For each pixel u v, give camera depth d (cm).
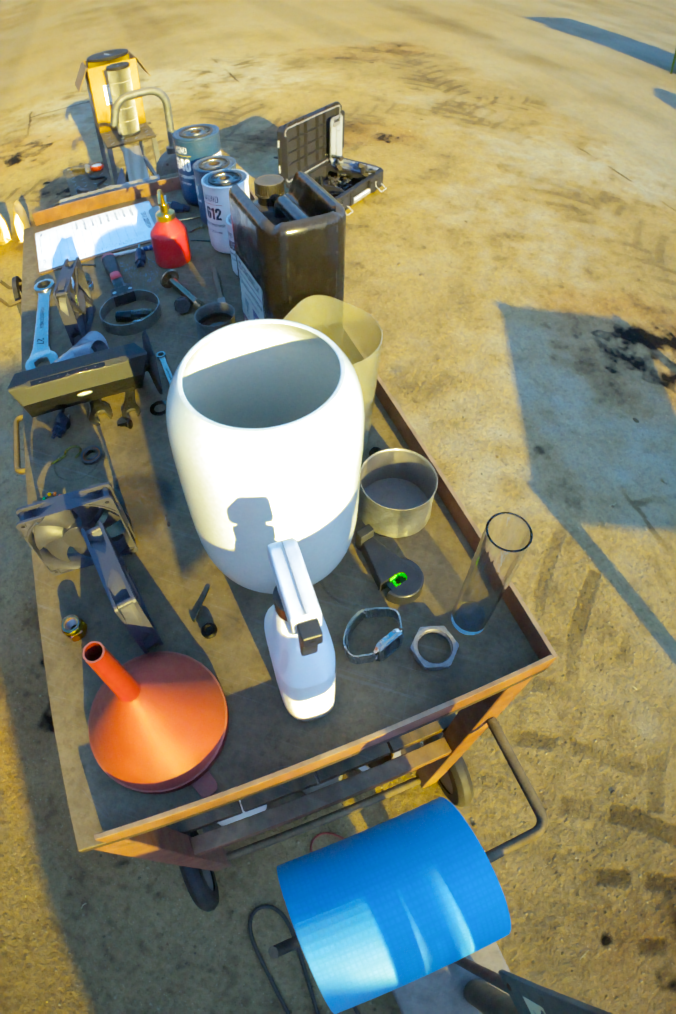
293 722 61.5
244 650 66.3
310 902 59.6
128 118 251.8
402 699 63.2
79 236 122.4
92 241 120.6
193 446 47.7
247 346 58.3
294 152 292.1
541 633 64.3
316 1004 107.2
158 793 56.0
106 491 65.0
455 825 65.6
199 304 102.4
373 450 83.6
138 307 105.3
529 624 65.9
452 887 60.0
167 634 67.2
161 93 143.9
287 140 274.9
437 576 72.5
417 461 76.5
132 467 82.1
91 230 123.9
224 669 64.9
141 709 51.7
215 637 67.2
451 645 65.8
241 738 60.4
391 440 85.8
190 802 56.2
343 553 65.5
